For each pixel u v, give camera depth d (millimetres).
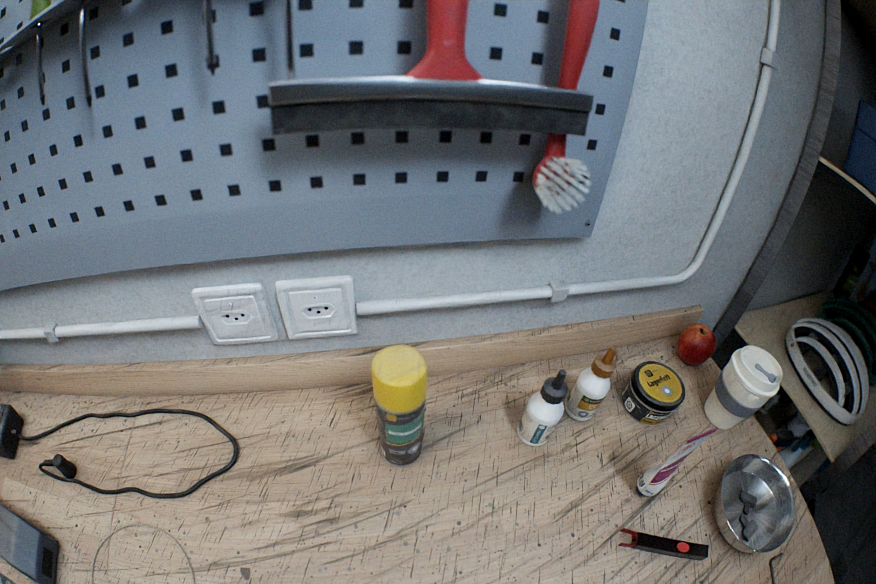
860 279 870
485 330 505
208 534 310
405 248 395
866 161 288
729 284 578
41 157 209
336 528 342
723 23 270
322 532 336
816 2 216
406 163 316
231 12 203
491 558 325
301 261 378
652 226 445
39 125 190
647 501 369
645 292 530
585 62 280
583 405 443
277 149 283
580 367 542
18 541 151
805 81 319
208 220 307
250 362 438
